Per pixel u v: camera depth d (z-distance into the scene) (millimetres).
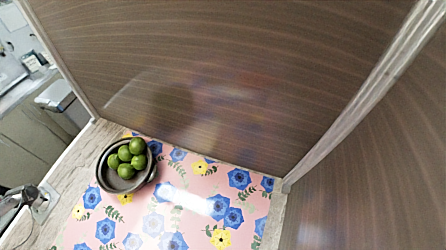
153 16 252
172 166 596
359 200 189
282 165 503
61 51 419
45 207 416
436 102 99
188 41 278
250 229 459
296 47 222
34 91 935
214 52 281
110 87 490
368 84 203
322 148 334
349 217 195
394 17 127
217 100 377
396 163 141
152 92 435
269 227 464
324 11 165
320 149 339
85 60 417
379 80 175
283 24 203
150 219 467
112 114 660
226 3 205
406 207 109
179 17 243
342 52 196
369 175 185
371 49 171
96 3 249
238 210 500
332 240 210
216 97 371
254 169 588
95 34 321
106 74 440
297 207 412
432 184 89
